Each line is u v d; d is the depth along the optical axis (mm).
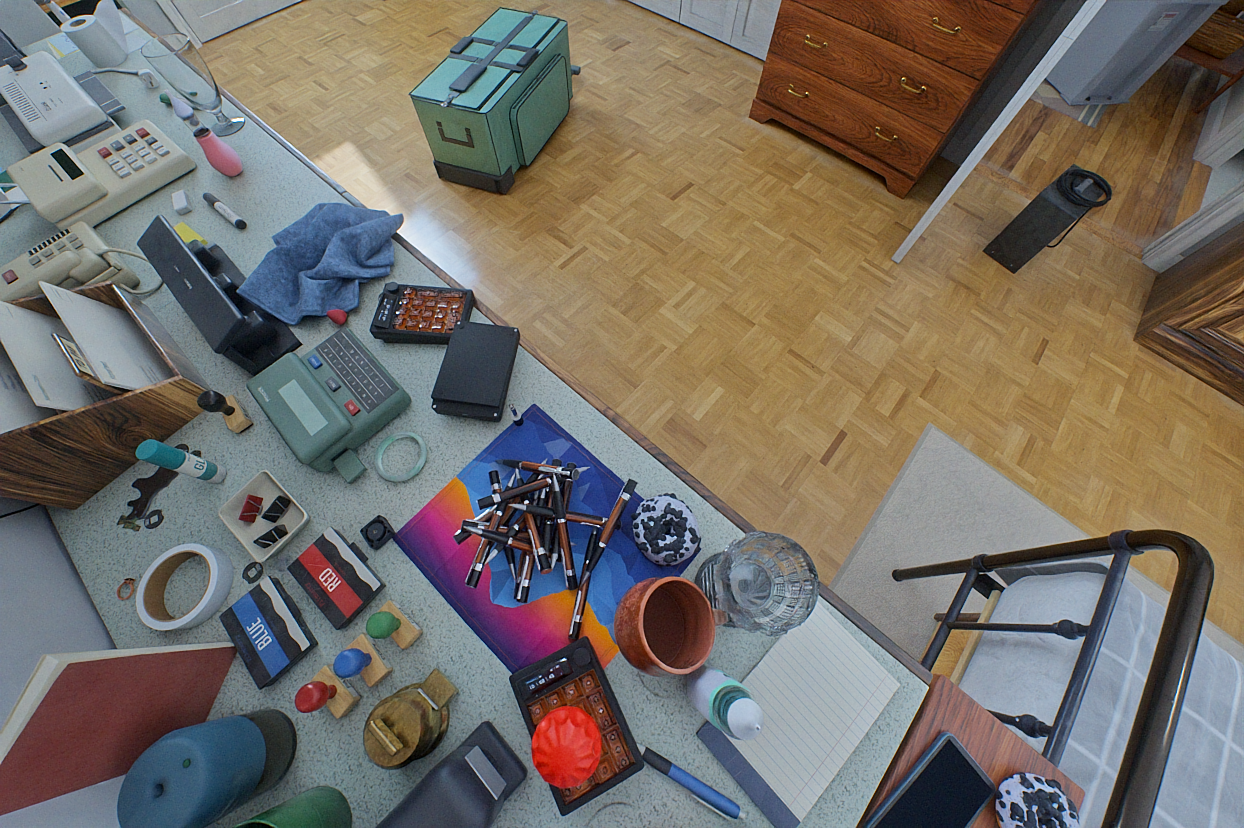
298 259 644
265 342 609
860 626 486
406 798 341
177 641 465
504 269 1673
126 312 629
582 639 451
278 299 630
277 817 339
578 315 1587
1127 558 626
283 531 508
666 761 422
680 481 555
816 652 470
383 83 2208
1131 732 460
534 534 471
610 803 415
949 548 1257
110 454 518
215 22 2370
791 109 1945
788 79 1861
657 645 462
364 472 552
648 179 1901
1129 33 1957
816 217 1825
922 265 1727
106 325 565
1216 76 2470
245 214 744
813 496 1324
